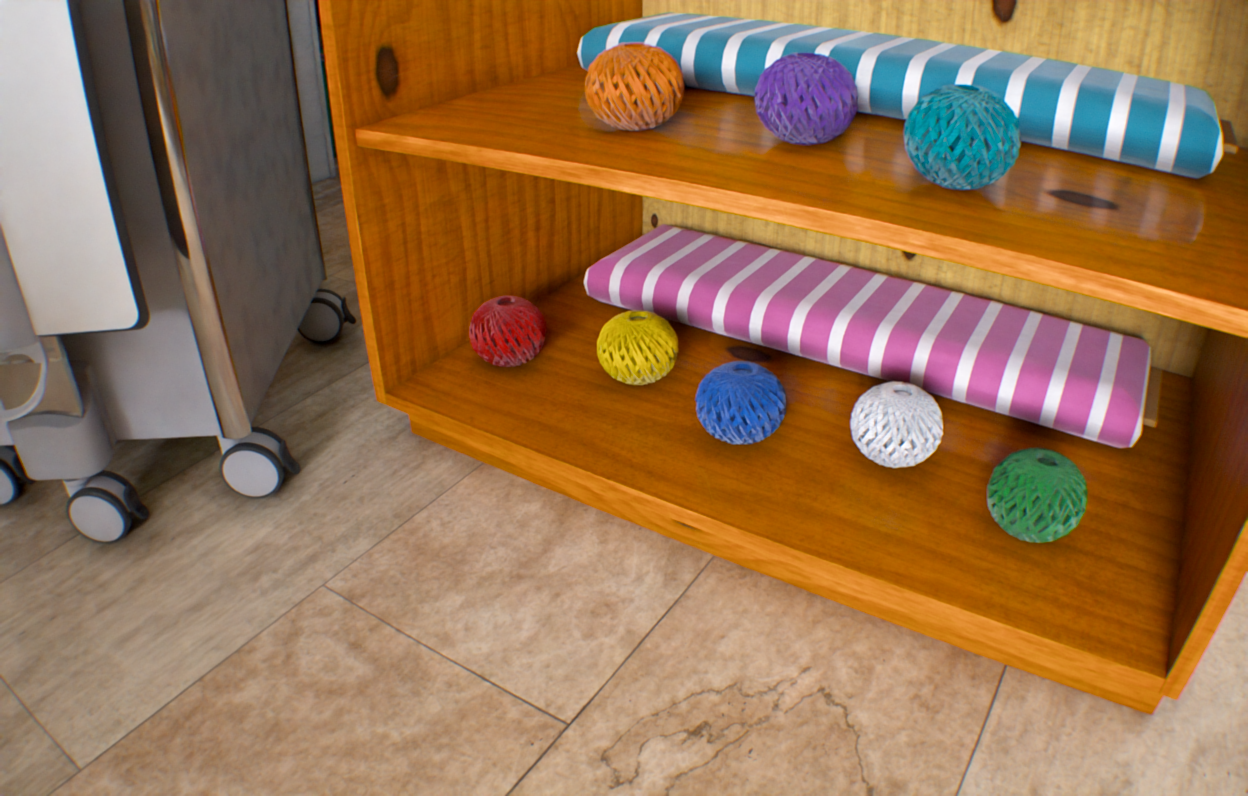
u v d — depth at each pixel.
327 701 0.704
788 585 0.832
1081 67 0.829
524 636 0.777
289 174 1.090
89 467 0.823
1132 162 0.735
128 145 0.727
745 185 0.653
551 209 1.153
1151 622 0.651
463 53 0.927
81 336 0.819
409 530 0.904
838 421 0.922
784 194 0.635
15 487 0.905
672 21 1.000
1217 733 0.643
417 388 0.985
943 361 0.927
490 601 0.815
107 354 0.833
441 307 1.022
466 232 1.022
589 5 1.090
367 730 0.680
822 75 0.702
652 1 1.181
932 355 0.934
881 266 1.179
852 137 0.785
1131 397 0.838
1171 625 0.646
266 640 0.762
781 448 0.880
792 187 0.650
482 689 0.722
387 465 1.005
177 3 0.718
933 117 0.614
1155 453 0.860
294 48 1.807
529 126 0.816
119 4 0.661
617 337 0.946
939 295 1.041
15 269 0.672
